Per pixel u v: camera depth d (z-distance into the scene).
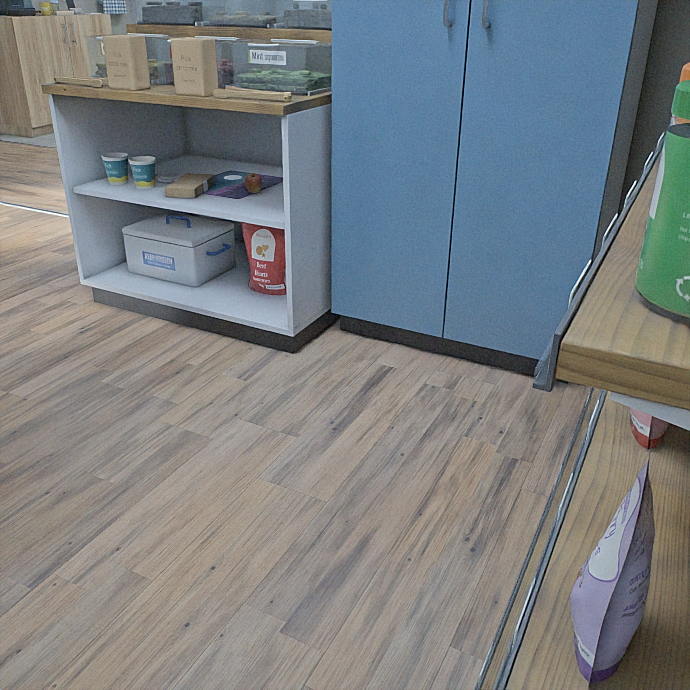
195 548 1.446
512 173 1.845
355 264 2.193
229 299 2.369
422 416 1.905
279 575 1.381
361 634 1.255
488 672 1.005
